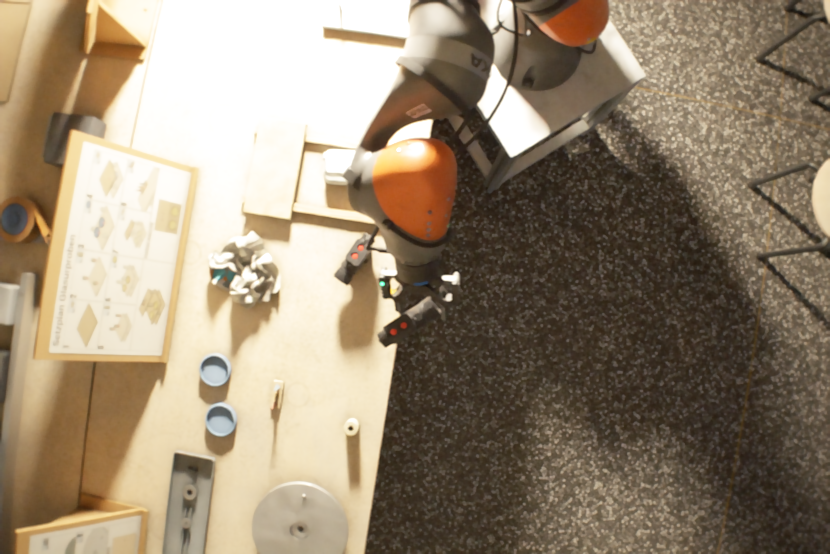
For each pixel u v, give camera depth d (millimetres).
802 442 2368
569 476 2364
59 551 1354
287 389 1580
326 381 1580
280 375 1581
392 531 2356
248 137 1602
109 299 1424
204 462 1570
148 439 1574
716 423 2371
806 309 2387
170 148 1601
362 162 1020
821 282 2390
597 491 2362
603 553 2353
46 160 1525
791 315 2386
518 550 2354
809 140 2411
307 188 1597
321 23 1613
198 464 1570
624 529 2356
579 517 2358
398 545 2354
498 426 2371
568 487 2362
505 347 2381
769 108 2415
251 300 1563
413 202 975
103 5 1355
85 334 1378
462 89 995
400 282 1191
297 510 1529
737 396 2375
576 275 2391
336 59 1609
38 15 1615
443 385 2376
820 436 2369
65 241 1313
